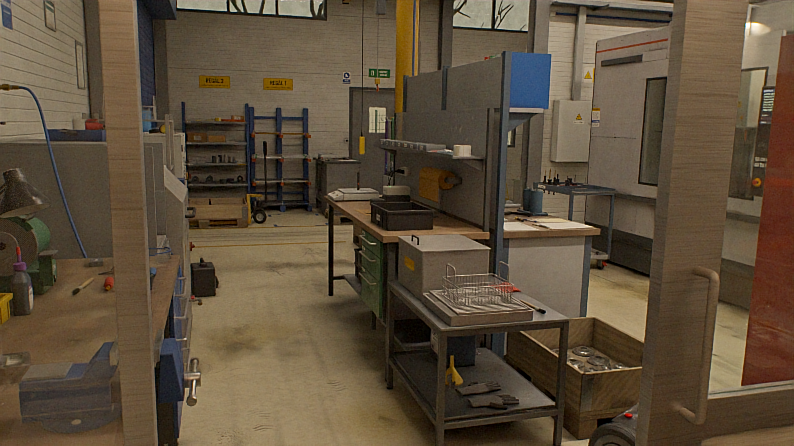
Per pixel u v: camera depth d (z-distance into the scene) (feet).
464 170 12.977
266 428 10.126
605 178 22.679
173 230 11.566
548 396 10.919
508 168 39.993
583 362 11.952
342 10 35.500
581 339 12.686
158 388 4.125
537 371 11.123
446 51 36.881
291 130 35.799
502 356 12.651
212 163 33.428
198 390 11.509
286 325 15.290
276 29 34.673
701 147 3.652
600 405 9.926
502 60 11.664
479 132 12.191
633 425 8.620
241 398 11.208
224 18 33.833
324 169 33.359
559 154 27.030
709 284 3.654
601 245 23.199
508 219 13.771
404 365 11.143
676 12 3.546
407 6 20.871
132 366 3.103
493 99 12.252
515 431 10.175
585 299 12.983
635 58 20.778
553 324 9.326
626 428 8.412
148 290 3.110
